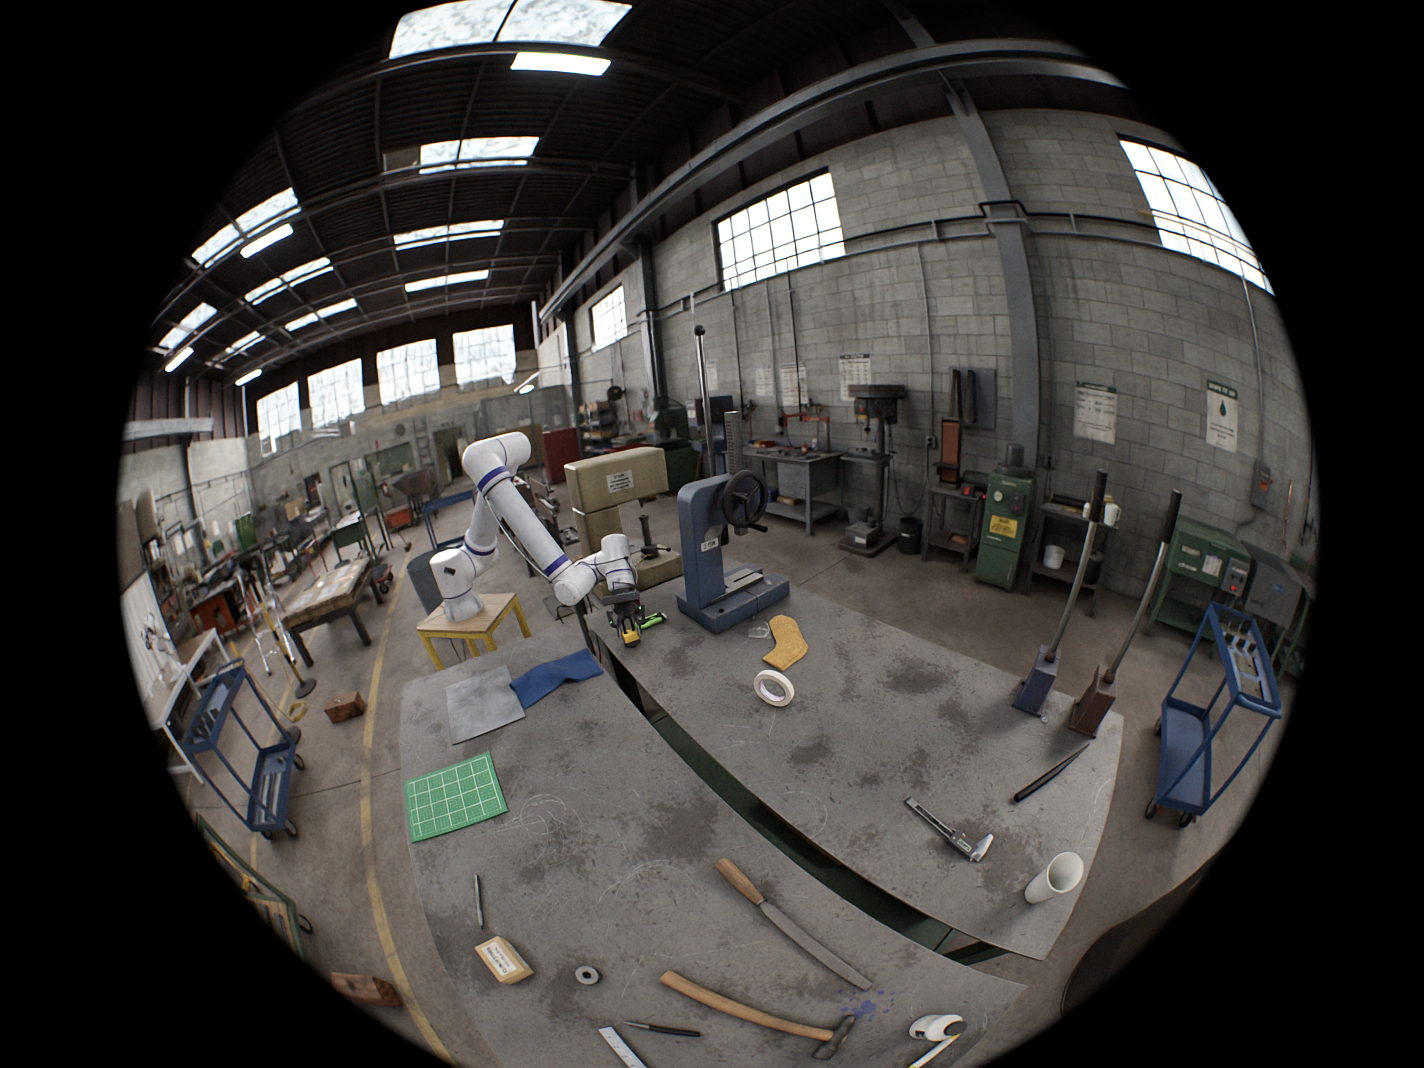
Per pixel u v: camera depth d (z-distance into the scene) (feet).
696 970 0.995
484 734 2.752
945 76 3.360
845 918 1.231
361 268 16.471
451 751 2.484
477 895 1.238
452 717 2.890
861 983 0.757
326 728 4.734
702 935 1.235
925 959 0.784
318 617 6.930
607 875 1.626
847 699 3.023
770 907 1.369
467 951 0.783
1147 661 4.327
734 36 5.539
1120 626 5.765
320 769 3.577
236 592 6.773
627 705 3.211
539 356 46.811
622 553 4.232
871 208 9.628
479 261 25.598
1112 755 1.443
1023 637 6.781
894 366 11.743
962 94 3.825
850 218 10.445
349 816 2.951
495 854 1.624
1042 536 8.714
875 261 10.587
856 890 2.611
